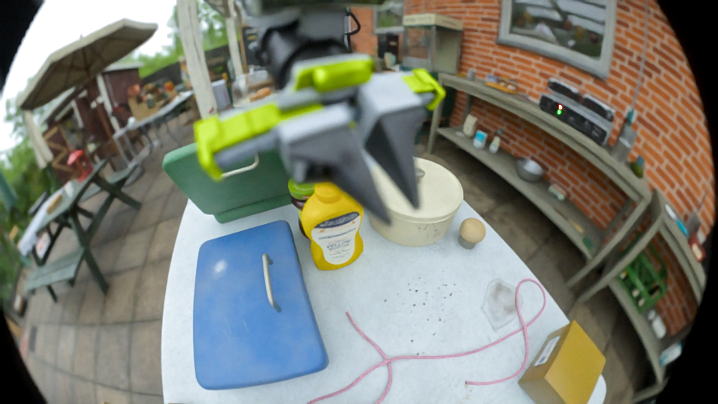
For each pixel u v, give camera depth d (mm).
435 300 311
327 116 106
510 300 287
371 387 217
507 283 314
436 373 222
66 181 2104
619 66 380
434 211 341
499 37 1266
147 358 619
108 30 625
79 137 1412
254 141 109
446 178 414
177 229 1403
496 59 1390
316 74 104
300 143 100
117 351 558
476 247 384
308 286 342
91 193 1176
